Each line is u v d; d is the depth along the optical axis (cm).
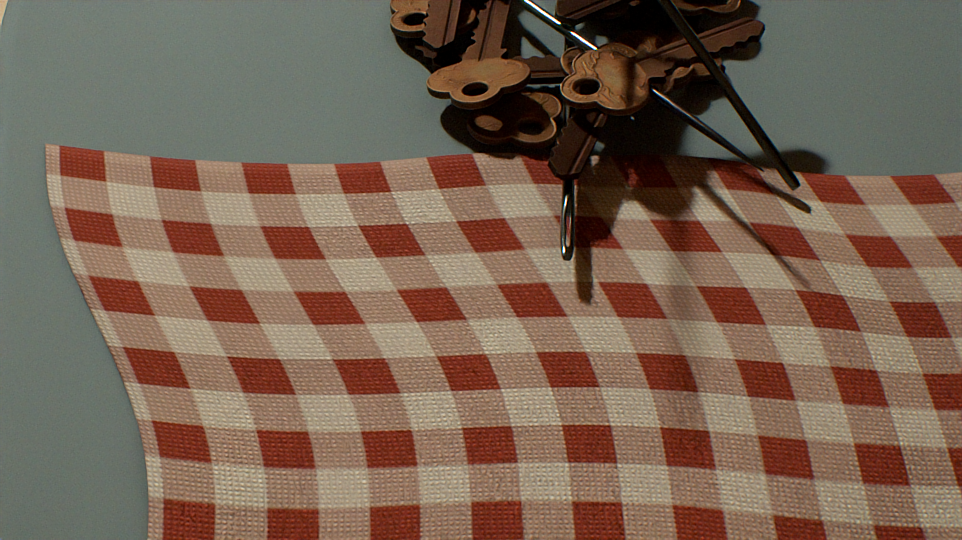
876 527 50.2
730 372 53.4
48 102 59.9
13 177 58.0
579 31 61.8
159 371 53.5
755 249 55.8
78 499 51.0
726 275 55.3
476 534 50.2
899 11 62.5
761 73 60.6
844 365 53.4
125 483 51.3
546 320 54.5
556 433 52.2
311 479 51.3
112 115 59.6
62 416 52.7
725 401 52.8
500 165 57.9
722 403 52.7
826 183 57.6
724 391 53.0
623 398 52.9
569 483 51.2
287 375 53.4
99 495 51.1
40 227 56.8
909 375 53.2
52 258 56.1
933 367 53.4
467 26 60.9
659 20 61.4
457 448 51.9
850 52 61.2
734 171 57.6
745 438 52.0
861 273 55.4
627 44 60.4
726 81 57.2
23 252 56.2
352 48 61.3
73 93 60.1
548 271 55.5
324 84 60.3
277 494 51.0
